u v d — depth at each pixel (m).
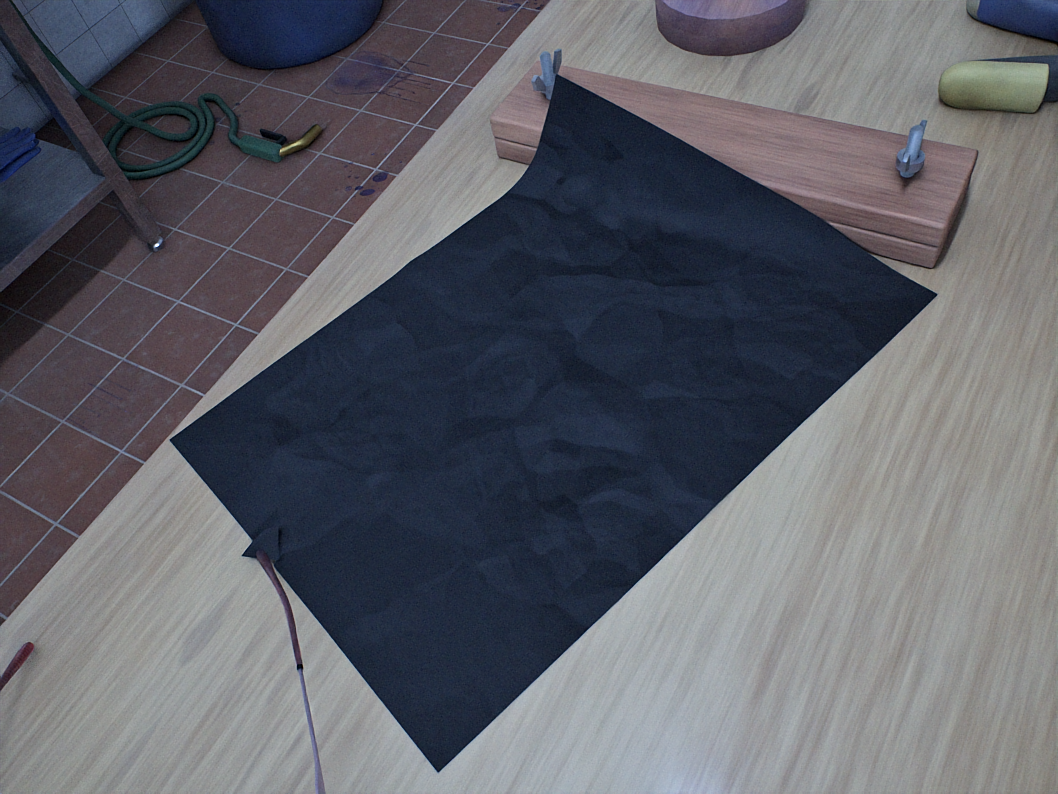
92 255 1.871
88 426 1.599
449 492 0.391
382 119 1.995
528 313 0.444
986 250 0.425
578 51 0.566
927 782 0.299
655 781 0.312
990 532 0.345
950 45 0.515
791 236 0.439
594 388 0.411
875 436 0.377
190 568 0.389
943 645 0.324
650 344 0.422
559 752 0.322
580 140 0.473
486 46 2.098
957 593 0.334
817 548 0.352
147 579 0.389
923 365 0.393
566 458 0.392
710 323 0.424
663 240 0.459
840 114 0.495
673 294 0.438
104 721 0.355
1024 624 0.324
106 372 1.669
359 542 0.383
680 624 0.342
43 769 0.347
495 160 0.517
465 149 0.527
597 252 0.462
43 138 2.148
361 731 0.337
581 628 0.347
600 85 0.497
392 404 0.424
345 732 0.338
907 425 0.377
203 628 0.372
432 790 0.321
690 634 0.340
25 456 1.580
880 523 0.354
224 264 1.794
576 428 0.400
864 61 0.518
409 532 0.383
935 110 0.486
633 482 0.380
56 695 0.364
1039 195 0.440
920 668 0.320
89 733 0.353
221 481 0.413
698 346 0.417
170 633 0.372
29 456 1.579
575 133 0.472
